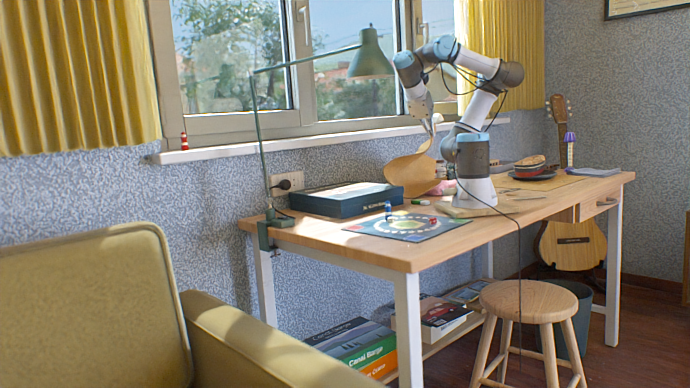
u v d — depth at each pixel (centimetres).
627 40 247.4
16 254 89.5
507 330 164.9
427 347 173.3
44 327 88.3
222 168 143.7
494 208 125.3
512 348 167.4
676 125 237.3
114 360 96.1
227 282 148.0
